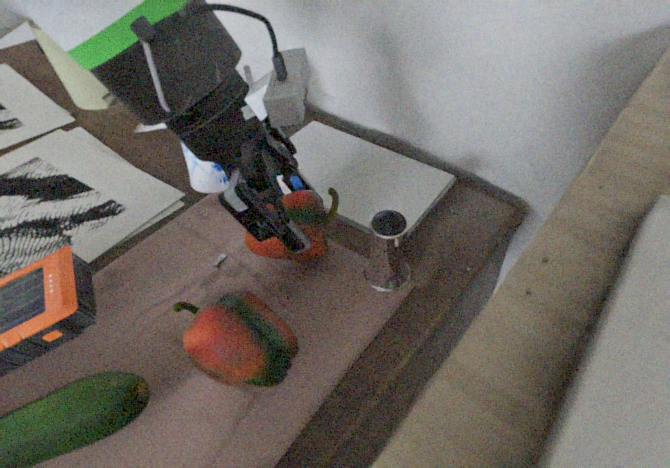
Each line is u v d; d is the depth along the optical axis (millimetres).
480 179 607
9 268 478
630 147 233
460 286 469
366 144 629
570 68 445
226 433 363
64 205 547
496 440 131
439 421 135
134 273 477
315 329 431
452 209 550
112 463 347
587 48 424
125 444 357
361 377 399
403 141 654
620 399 119
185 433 363
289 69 349
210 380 394
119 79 300
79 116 693
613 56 415
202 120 337
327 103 708
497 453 128
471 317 627
